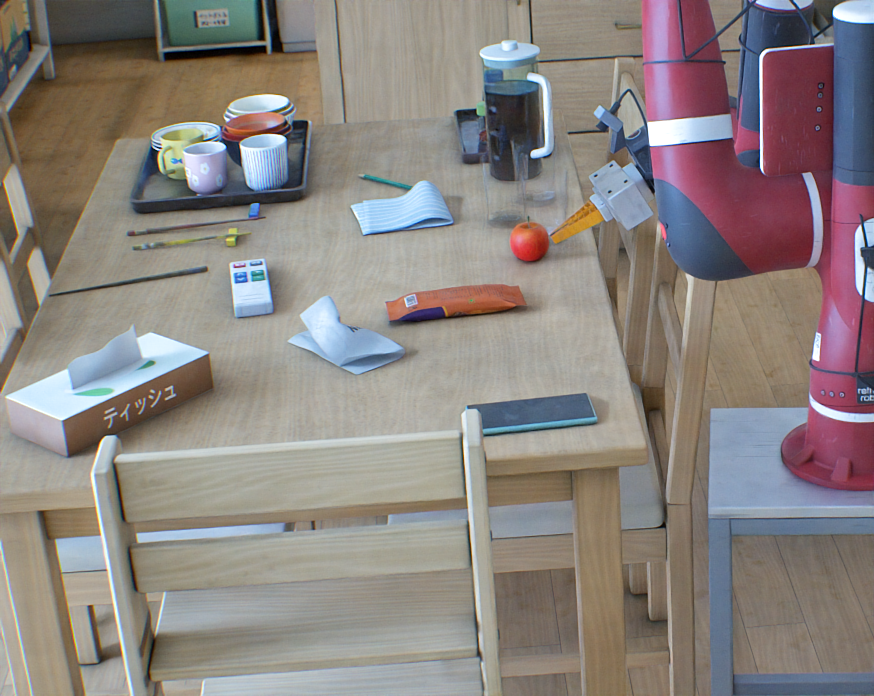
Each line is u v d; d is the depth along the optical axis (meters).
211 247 3.012
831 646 3.274
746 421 2.631
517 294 2.770
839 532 2.420
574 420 2.394
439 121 3.603
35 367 2.597
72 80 6.743
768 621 3.354
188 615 2.362
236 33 6.947
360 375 2.551
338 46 4.678
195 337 2.681
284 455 2.171
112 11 7.222
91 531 2.353
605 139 4.865
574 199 3.178
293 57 6.922
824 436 2.469
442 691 2.651
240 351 2.633
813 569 3.514
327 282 2.862
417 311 2.704
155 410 2.444
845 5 2.293
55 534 2.348
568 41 4.750
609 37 4.760
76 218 5.376
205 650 2.288
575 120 4.835
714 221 2.373
